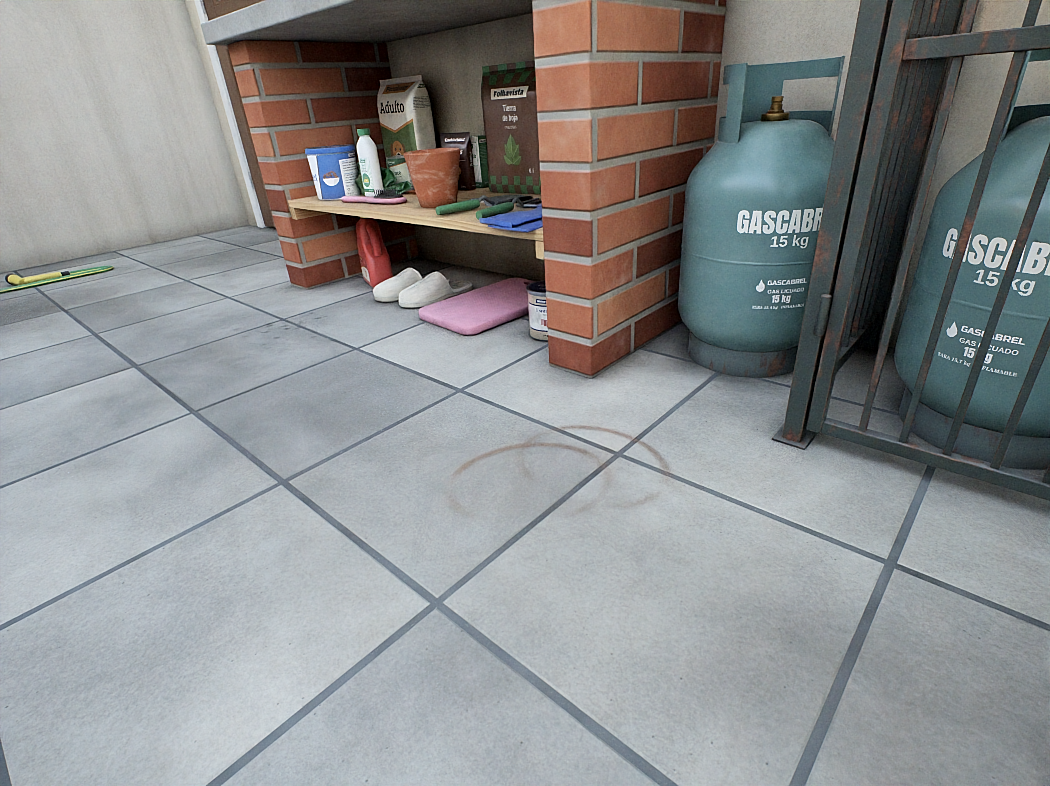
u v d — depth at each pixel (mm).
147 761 531
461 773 503
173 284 2124
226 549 787
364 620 662
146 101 2732
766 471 865
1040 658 565
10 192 2463
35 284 2233
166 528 838
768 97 1093
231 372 1342
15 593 739
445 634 636
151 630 669
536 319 1367
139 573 755
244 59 1629
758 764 494
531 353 1330
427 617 659
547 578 701
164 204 2903
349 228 1991
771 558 706
